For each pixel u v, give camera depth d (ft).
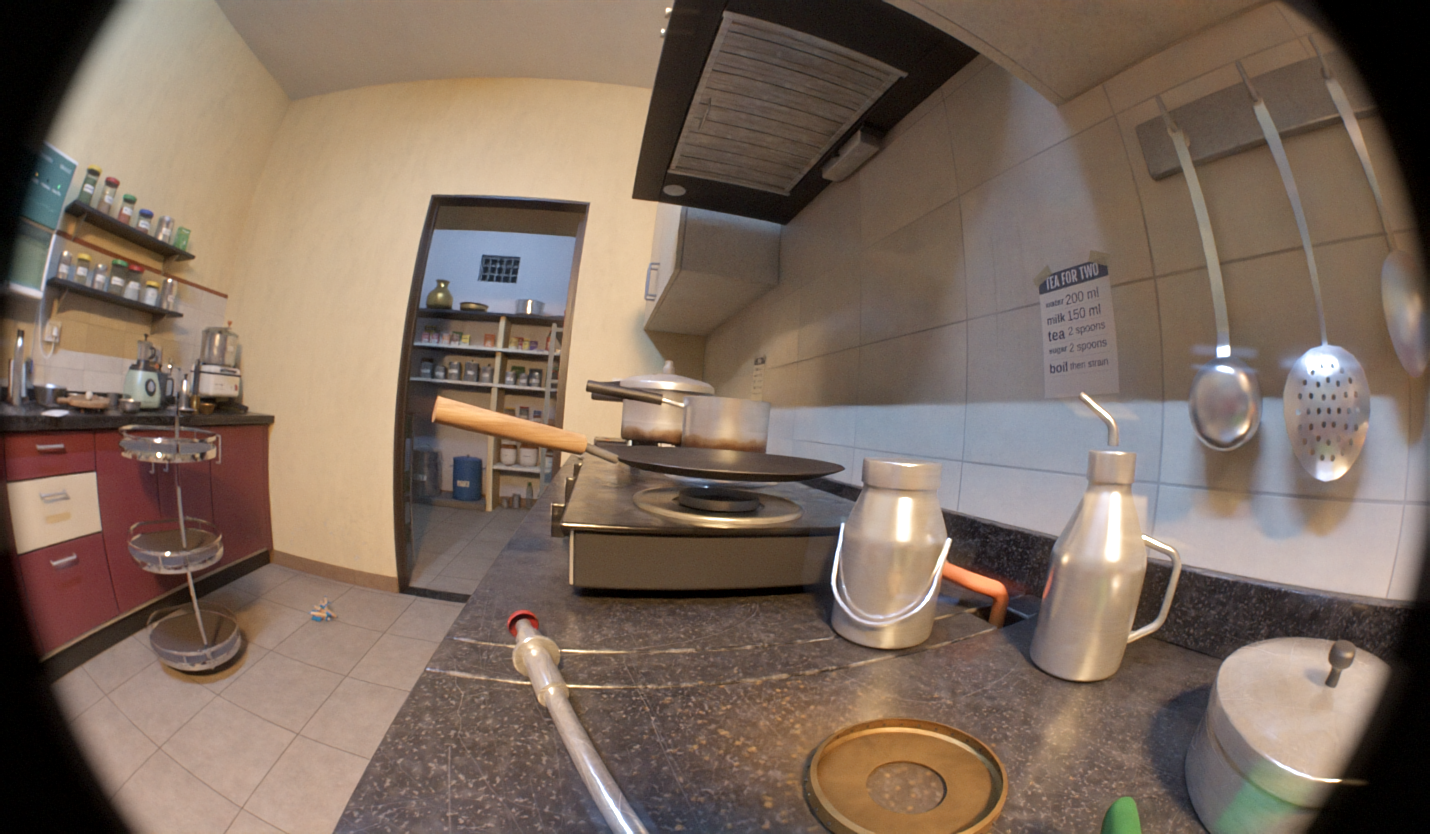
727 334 6.107
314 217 5.589
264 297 5.308
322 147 5.524
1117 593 0.680
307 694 2.786
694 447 2.347
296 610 4.253
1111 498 0.766
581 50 6.046
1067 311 1.330
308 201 5.522
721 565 1.316
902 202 2.395
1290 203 0.362
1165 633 0.738
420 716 0.555
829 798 0.493
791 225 4.108
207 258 4.136
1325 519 0.292
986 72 1.580
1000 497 1.622
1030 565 1.346
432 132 6.201
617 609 1.214
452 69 5.971
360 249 5.915
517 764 0.516
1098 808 0.313
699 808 0.485
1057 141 1.269
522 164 6.680
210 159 3.378
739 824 0.454
